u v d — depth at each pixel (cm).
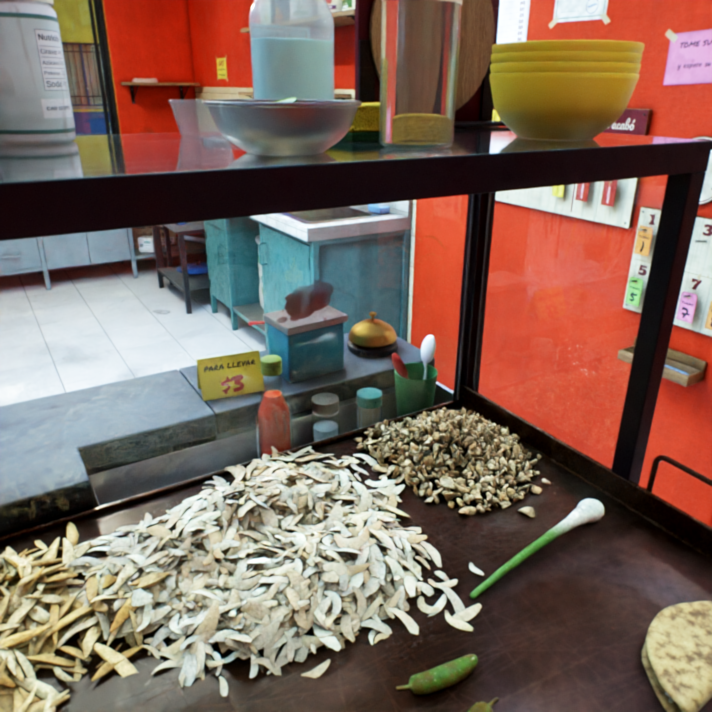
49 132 49.7
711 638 53.7
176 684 51.2
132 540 64.2
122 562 59.1
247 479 75.6
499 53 56.9
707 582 62.2
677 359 198.9
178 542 61.1
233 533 62.7
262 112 40.1
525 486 75.2
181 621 55.2
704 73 175.5
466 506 72.5
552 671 52.6
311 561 58.3
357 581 58.1
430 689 49.9
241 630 54.0
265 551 61.4
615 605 59.3
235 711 49.0
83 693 50.3
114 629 53.5
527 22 223.7
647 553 66.0
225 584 58.6
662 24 183.0
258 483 69.8
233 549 61.2
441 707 49.5
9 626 53.9
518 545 67.0
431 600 59.7
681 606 57.0
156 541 60.1
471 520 70.8
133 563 59.0
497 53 57.3
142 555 59.7
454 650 54.5
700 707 48.6
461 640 55.5
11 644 52.6
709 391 193.1
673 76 183.1
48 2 48.0
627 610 58.8
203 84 513.2
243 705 49.5
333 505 70.0
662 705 49.8
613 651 54.5
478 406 93.4
